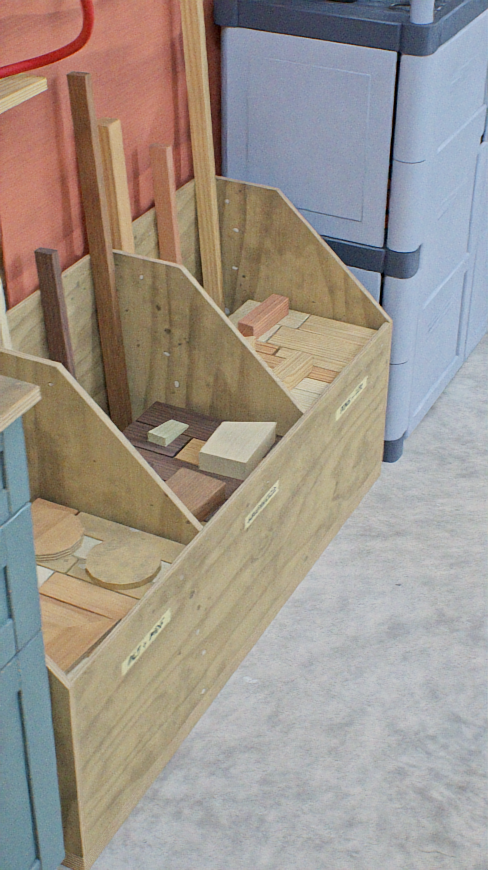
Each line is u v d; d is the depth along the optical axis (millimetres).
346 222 2738
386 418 2931
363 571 2668
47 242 2369
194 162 2707
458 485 2918
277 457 2340
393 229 2695
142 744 2123
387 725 2318
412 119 2560
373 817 2150
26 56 2188
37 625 1698
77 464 2194
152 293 2460
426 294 2894
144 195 2638
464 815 2155
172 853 2088
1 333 2175
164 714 2174
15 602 1633
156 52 2552
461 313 3185
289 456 2393
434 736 2298
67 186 2385
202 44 2575
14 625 1647
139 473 2139
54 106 2291
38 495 2275
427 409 3114
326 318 2784
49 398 2148
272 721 2324
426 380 3072
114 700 1984
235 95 2711
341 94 2600
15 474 1557
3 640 1632
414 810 2163
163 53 2576
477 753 2266
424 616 2556
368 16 2517
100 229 2391
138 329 2518
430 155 2643
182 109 2694
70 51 1935
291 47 2603
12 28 2138
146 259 2429
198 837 2114
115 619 1989
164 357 2523
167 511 2152
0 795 1739
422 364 3007
